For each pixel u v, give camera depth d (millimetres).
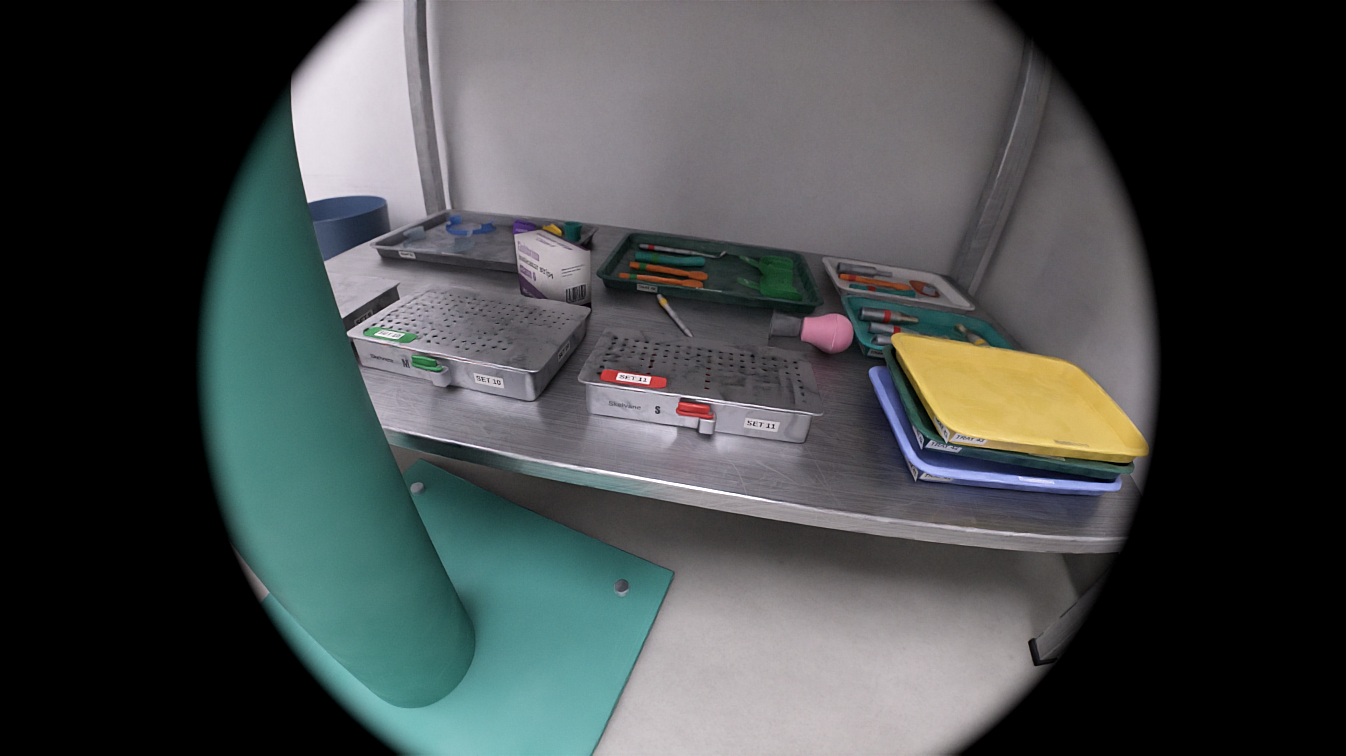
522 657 416
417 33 708
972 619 493
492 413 372
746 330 551
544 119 844
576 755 345
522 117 847
